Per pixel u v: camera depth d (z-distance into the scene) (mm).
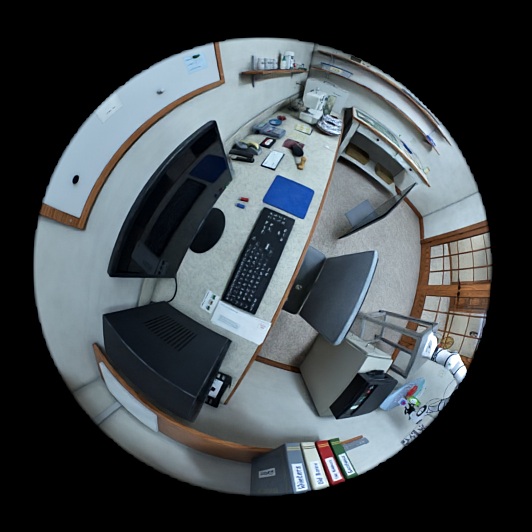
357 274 484
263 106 512
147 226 244
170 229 333
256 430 366
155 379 181
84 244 144
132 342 210
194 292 554
